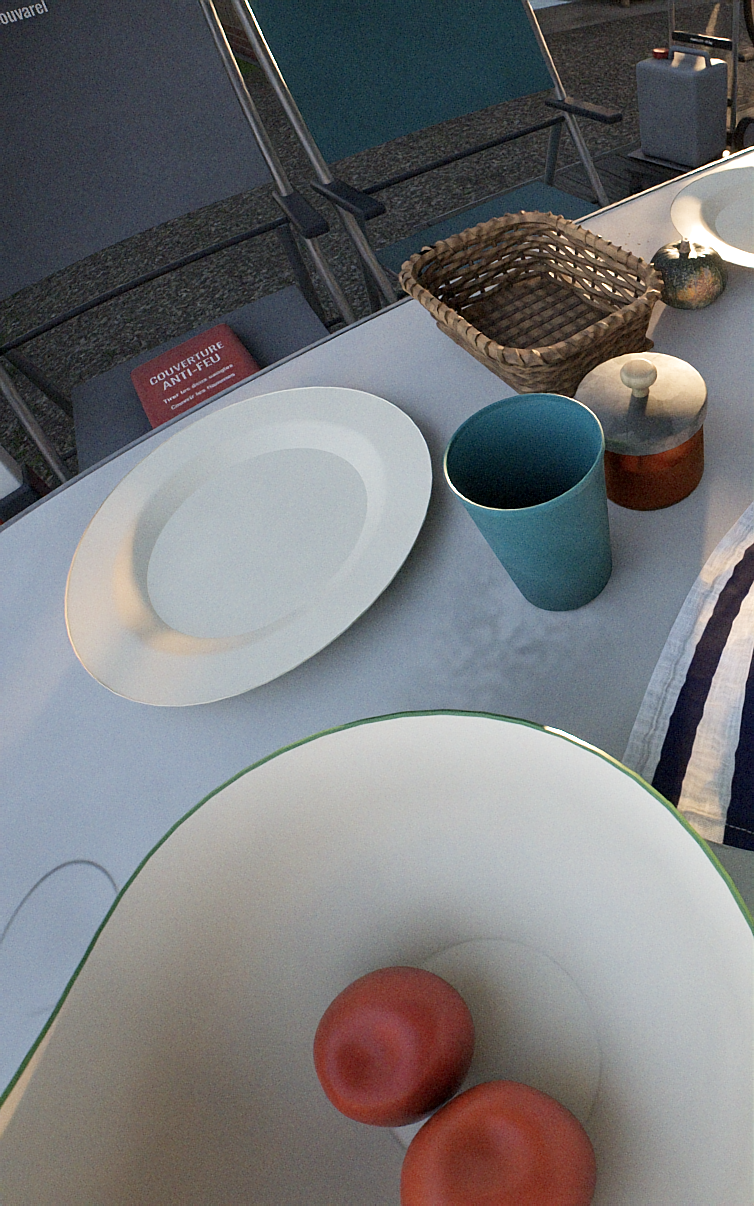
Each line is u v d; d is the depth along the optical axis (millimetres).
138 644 298
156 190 760
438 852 243
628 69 3434
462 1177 140
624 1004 217
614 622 350
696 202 681
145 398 774
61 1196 121
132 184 738
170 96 745
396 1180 163
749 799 284
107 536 342
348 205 854
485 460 320
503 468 334
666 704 317
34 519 362
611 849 240
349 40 898
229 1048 169
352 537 374
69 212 688
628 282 510
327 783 215
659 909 229
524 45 1110
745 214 692
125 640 298
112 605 311
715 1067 191
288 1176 152
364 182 2318
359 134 929
